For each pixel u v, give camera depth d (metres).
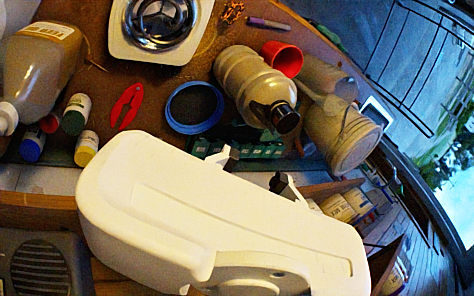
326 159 0.755
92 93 0.417
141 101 0.495
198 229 0.085
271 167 0.926
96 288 0.286
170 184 0.095
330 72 0.703
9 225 0.158
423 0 1.417
